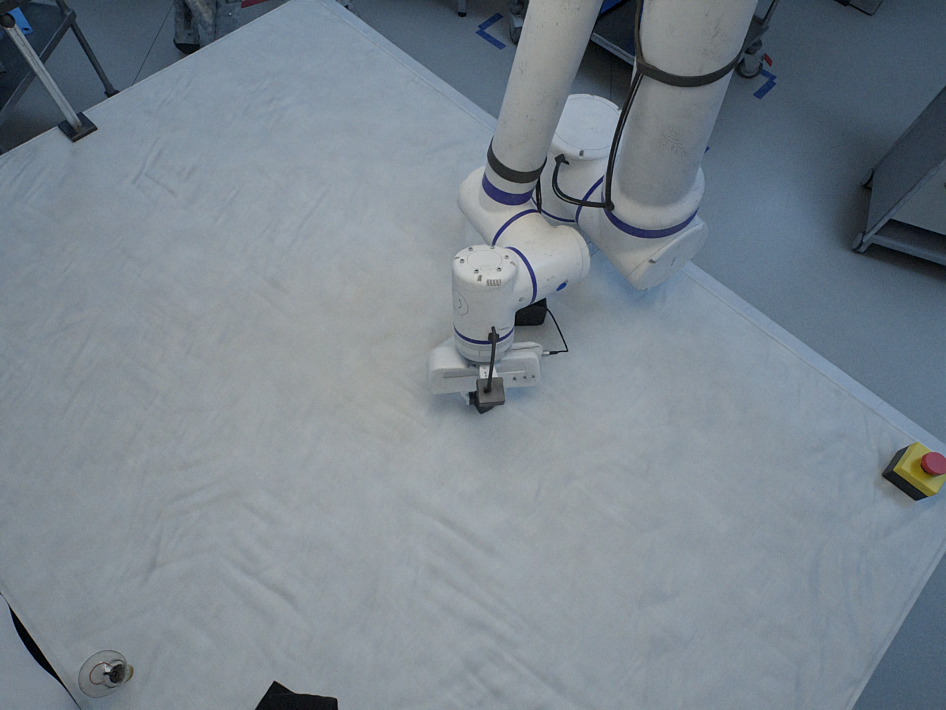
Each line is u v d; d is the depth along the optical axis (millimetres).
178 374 1185
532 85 834
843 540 1104
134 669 967
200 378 1183
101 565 1030
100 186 1371
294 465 1117
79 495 1078
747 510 1119
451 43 2860
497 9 2979
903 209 2183
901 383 2190
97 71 2405
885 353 2240
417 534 1074
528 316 1233
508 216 1020
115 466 1102
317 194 1390
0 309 1228
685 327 1282
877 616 1051
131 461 1108
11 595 1005
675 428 1182
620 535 1089
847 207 2533
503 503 1104
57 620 992
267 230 1341
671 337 1270
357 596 1026
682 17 654
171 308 1246
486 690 975
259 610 1010
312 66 1567
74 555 1035
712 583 1061
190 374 1186
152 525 1061
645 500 1119
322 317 1253
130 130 1446
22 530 1049
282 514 1079
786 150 2658
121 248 1303
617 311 1291
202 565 1037
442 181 1423
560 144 1092
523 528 1087
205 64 1552
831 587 1068
